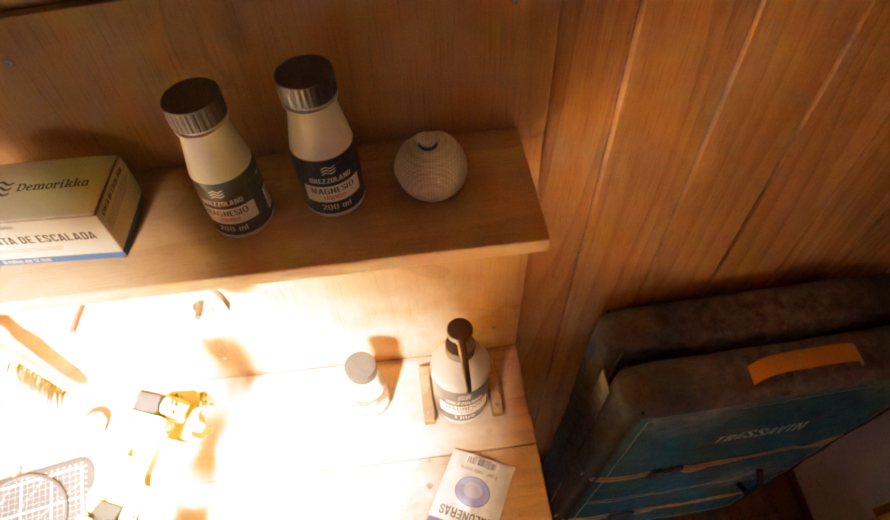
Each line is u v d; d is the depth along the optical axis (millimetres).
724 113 642
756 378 828
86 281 508
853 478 1419
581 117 624
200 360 929
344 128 479
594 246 827
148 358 904
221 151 453
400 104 564
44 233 487
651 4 518
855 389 863
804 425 988
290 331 888
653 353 897
